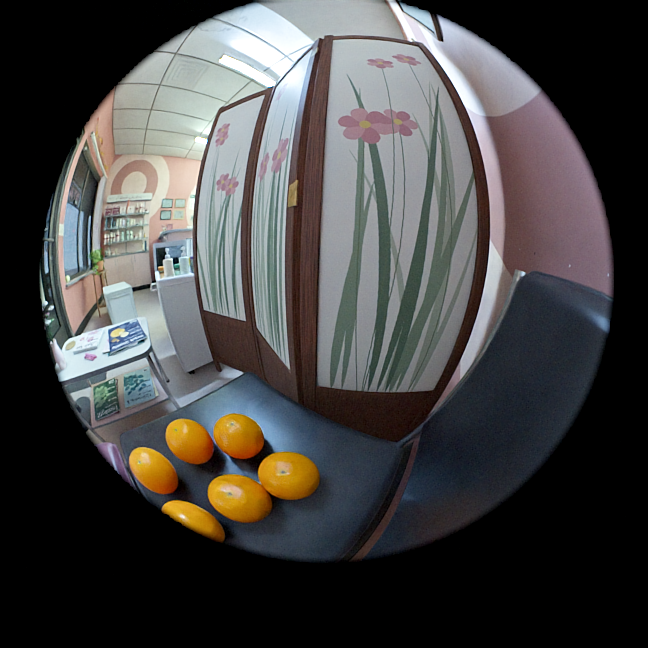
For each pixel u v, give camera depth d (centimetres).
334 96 22.1
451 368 28.8
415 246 26.8
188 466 6.7
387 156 24.1
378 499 7.2
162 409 37.4
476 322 31.1
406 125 21.4
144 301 153.6
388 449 16.8
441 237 25.4
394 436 37.9
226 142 53.1
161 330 105.2
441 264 26.4
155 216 216.1
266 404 26.2
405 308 29.3
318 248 29.3
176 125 113.4
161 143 135.1
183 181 251.8
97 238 76.0
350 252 29.2
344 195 27.3
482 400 6.5
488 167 21.2
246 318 66.9
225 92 93.9
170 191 231.3
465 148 19.5
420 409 33.5
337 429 22.1
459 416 8.0
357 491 9.2
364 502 7.0
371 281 29.5
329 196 27.8
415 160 23.2
